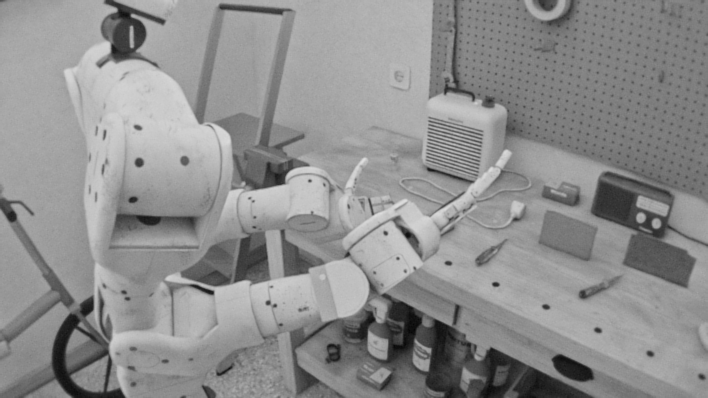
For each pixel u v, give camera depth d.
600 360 0.893
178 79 1.951
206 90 1.970
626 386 0.931
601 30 1.194
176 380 0.815
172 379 0.810
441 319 1.228
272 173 1.338
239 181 2.386
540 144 1.478
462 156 1.435
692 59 1.053
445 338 1.698
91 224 0.499
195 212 0.545
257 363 2.047
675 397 0.797
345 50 1.846
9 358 1.707
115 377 1.937
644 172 1.261
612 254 1.160
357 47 1.804
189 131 0.524
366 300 0.772
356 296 0.697
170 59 1.890
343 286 0.700
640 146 1.243
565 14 1.245
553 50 1.311
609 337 0.917
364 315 1.799
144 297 0.596
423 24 1.586
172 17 1.826
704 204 1.182
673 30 1.058
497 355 1.609
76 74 0.791
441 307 1.213
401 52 1.687
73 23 1.531
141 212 0.510
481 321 1.143
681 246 1.180
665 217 1.177
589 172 1.401
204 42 1.979
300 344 1.803
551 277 1.091
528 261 1.144
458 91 1.436
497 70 1.456
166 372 0.682
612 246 1.189
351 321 1.779
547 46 1.317
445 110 1.412
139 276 0.554
